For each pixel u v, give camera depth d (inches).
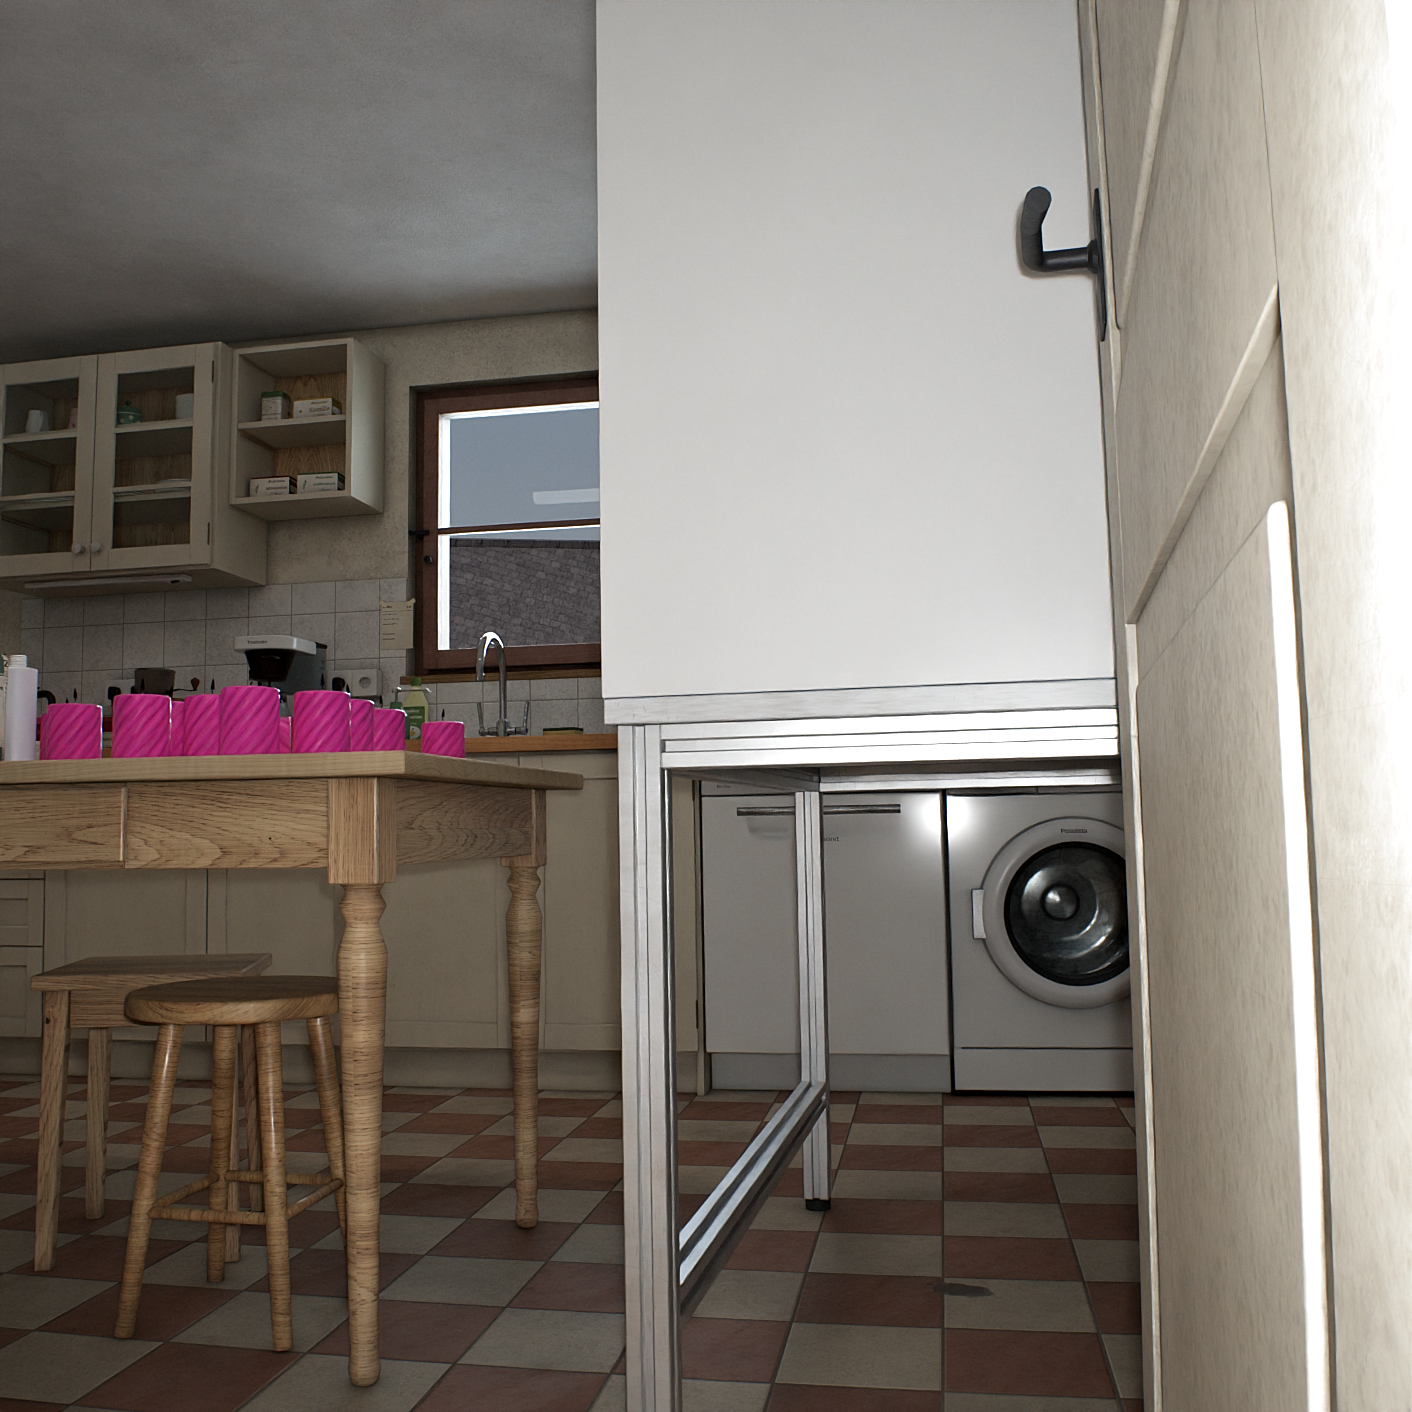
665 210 51.30
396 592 162.98
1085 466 46.84
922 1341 66.01
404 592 162.79
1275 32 12.21
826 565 48.65
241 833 64.43
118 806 65.15
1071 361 47.26
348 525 165.27
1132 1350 64.01
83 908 141.58
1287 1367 14.86
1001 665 46.91
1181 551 24.58
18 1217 88.93
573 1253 81.04
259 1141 90.73
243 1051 90.86
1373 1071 10.32
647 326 51.04
